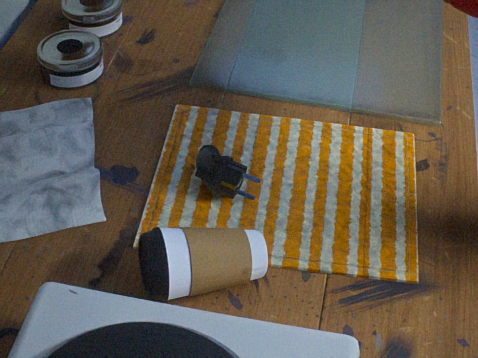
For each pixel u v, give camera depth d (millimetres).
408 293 763
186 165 878
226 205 835
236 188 824
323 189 858
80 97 966
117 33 1072
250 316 737
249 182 862
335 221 825
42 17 1098
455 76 1032
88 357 605
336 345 640
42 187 825
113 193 847
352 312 744
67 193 822
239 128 927
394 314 744
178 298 749
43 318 646
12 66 1009
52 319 646
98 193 831
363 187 863
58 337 633
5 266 766
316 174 875
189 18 1105
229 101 971
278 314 740
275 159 890
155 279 704
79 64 952
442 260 795
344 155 900
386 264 784
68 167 863
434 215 842
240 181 833
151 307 661
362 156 900
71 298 663
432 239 816
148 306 661
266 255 738
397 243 805
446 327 734
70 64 949
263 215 827
